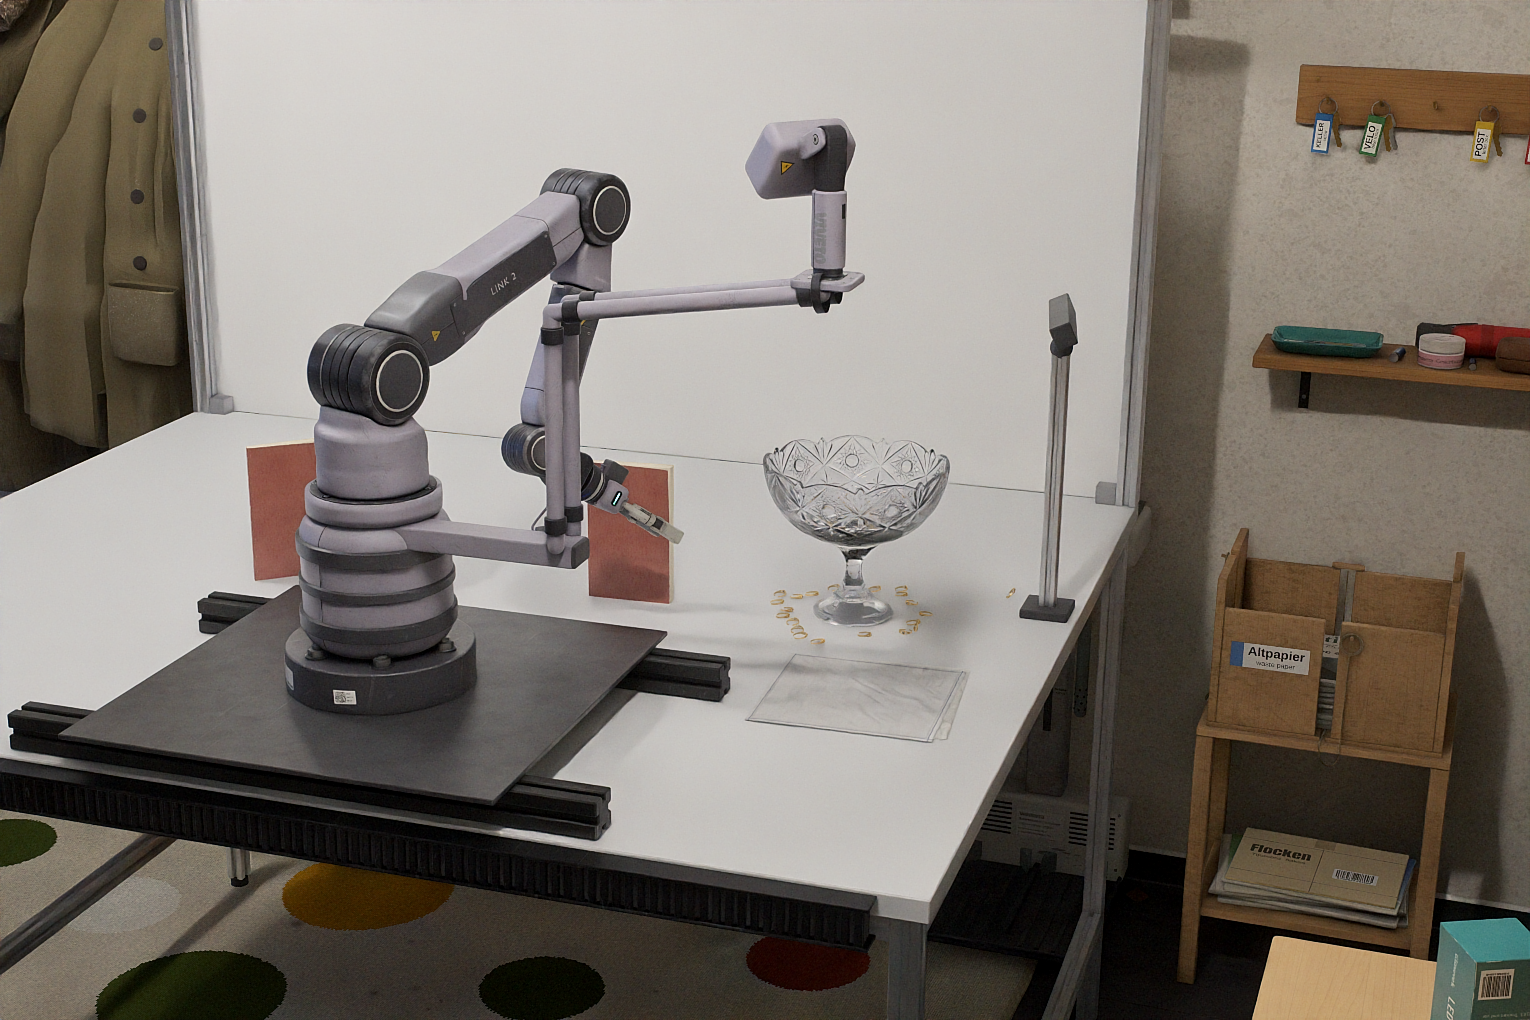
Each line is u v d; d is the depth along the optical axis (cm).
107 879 341.7
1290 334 350.3
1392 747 334.7
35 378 387.0
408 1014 343.0
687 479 325.6
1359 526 360.1
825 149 200.7
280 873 388.3
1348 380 354.0
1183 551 371.3
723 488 321.5
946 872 205.1
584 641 247.7
